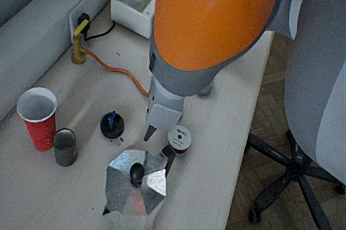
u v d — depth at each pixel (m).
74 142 0.695
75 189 0.696
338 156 0.210
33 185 0.685
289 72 0.236
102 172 0.729
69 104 0.820
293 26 0.340
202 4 0.283
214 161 0.800
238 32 0.306
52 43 0.840
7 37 0.762
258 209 1.597
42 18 0.821
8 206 0.653
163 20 0.339
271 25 0.379
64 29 0.873
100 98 0.848
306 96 0.214
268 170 1.855
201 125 0.857
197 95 0.917
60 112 0.801
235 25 0.297
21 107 0.671
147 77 0.922
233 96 0.940
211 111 0.892
